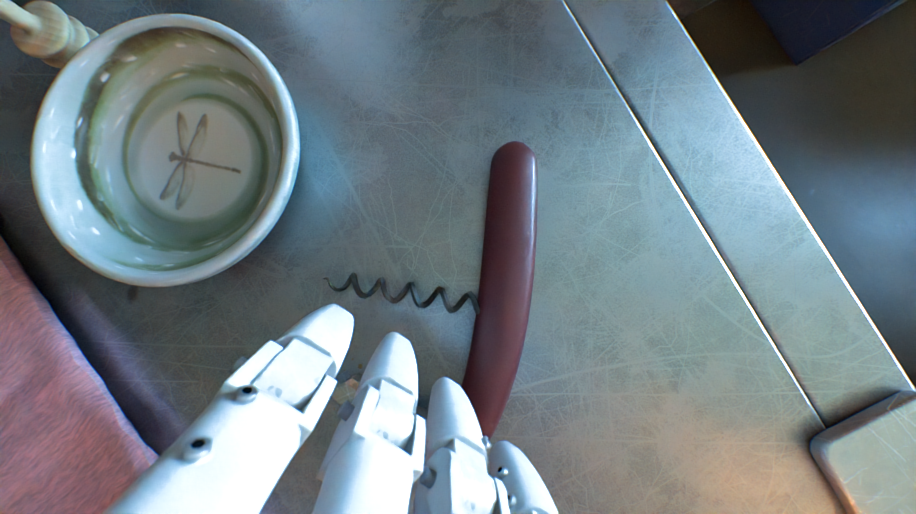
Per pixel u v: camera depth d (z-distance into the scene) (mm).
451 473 59
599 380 122
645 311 122
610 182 125
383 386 69
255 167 123
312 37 135
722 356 120
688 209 123
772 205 122
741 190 123
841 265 985
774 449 117
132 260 115
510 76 130
